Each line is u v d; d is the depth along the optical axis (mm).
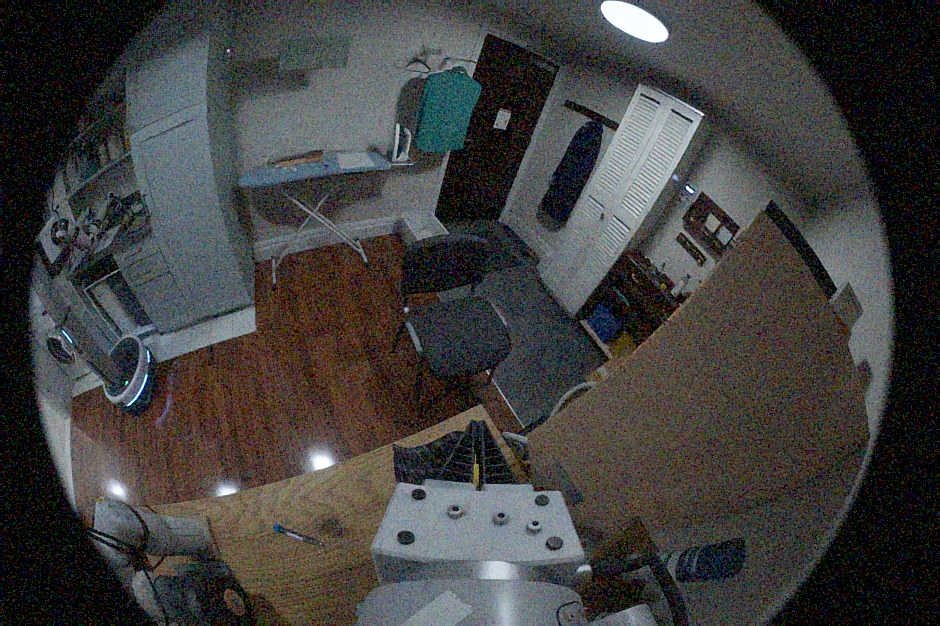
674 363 297
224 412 1134
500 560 63
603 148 1881
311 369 1513
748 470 181
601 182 1728
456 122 1677
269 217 1701
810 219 507
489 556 65
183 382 1099
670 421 309
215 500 346
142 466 611
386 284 2114
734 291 205
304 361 1529
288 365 1476
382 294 2040
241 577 249
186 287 1113
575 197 2248
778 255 142
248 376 1332
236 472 962
